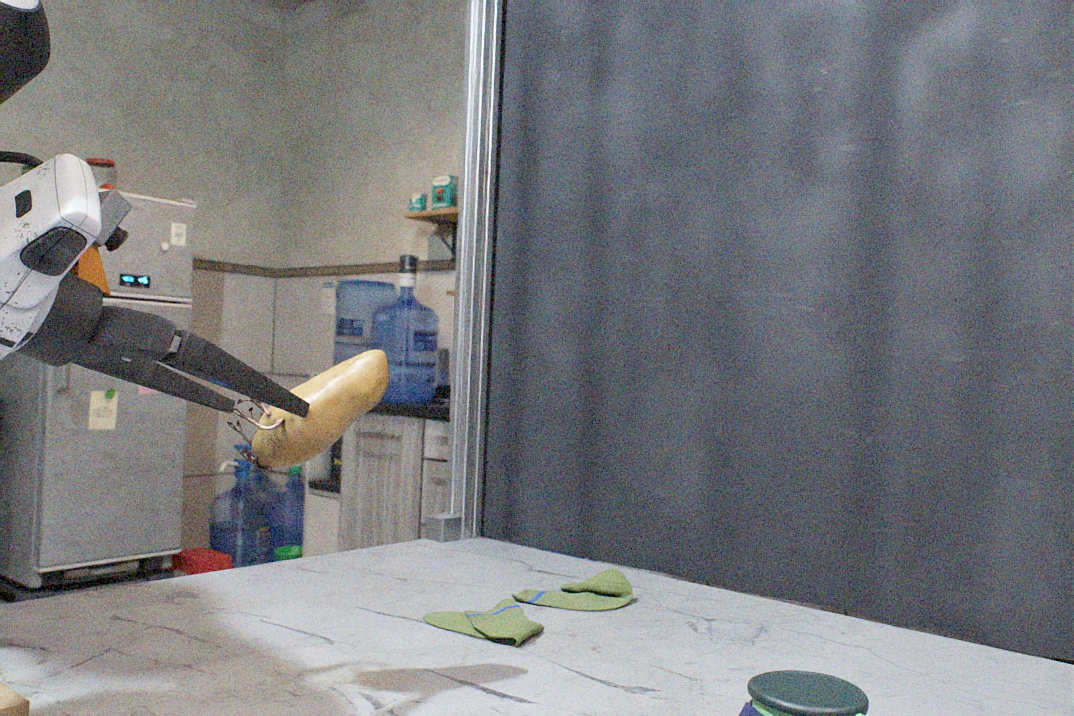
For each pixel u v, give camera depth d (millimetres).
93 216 497
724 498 1160
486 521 1427
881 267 1040
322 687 749
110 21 4083
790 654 889
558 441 1344
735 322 1155
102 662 787
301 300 4645
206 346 565
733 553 1147
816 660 874
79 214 491
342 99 4487
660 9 1250
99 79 4053
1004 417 949
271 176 4747
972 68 990
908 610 1010
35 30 496
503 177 1432
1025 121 946
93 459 3434
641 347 1250
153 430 3612
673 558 1212
